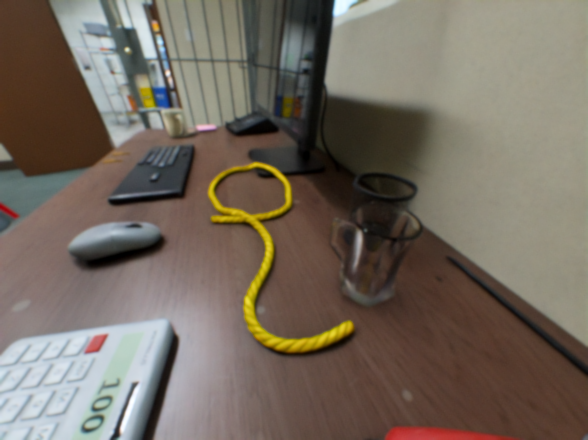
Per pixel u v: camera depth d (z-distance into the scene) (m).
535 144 0.234
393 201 0.264
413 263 0.307
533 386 0.187
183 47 2.321
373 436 0.161
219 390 0.183
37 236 0.351
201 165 0.621
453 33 0.296
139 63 1.316
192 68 2.439
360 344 0.215
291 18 0.370
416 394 0.182
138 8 5.210
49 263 0.302
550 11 0.210
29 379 0.174
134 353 0.189
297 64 0.363
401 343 0.216
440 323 0.234
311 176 0.562
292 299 0.257
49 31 1.974
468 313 0.244
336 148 0.663
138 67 1.324
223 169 0.597
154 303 0.251
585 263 0.212
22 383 0.174
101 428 0.149
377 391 0.183
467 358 0.205
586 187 0.205
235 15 2.287
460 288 0.272
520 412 0.173
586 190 0.205
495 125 0.266
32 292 0.263
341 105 0.599
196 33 2.286
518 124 0.245
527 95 0.234
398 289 0.270
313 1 0.286
